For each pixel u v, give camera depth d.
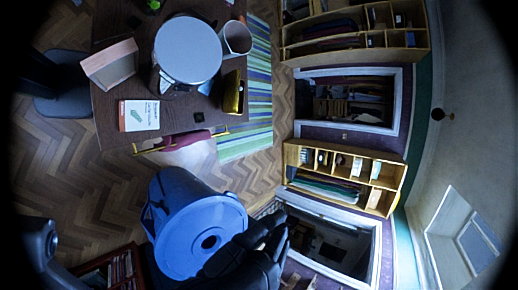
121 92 0.272
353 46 1.640
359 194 2.111
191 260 0.594
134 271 0.588
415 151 1.508
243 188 2.084
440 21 0.627
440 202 0.876
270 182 2.656
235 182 1.934
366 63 1.729
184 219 0.560
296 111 3.027
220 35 0.347
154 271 0.697
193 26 0.208
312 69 2.422
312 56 1.885
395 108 1.620
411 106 1.422
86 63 0.110
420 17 0.709
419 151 1.458
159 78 0.230
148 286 0.593
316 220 3.307
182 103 0.455
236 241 0.086
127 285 0.477
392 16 0.895
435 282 0.457
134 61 0.233
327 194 2.377
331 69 2.160
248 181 2.150
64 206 0.380
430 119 1.235
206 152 1.501
